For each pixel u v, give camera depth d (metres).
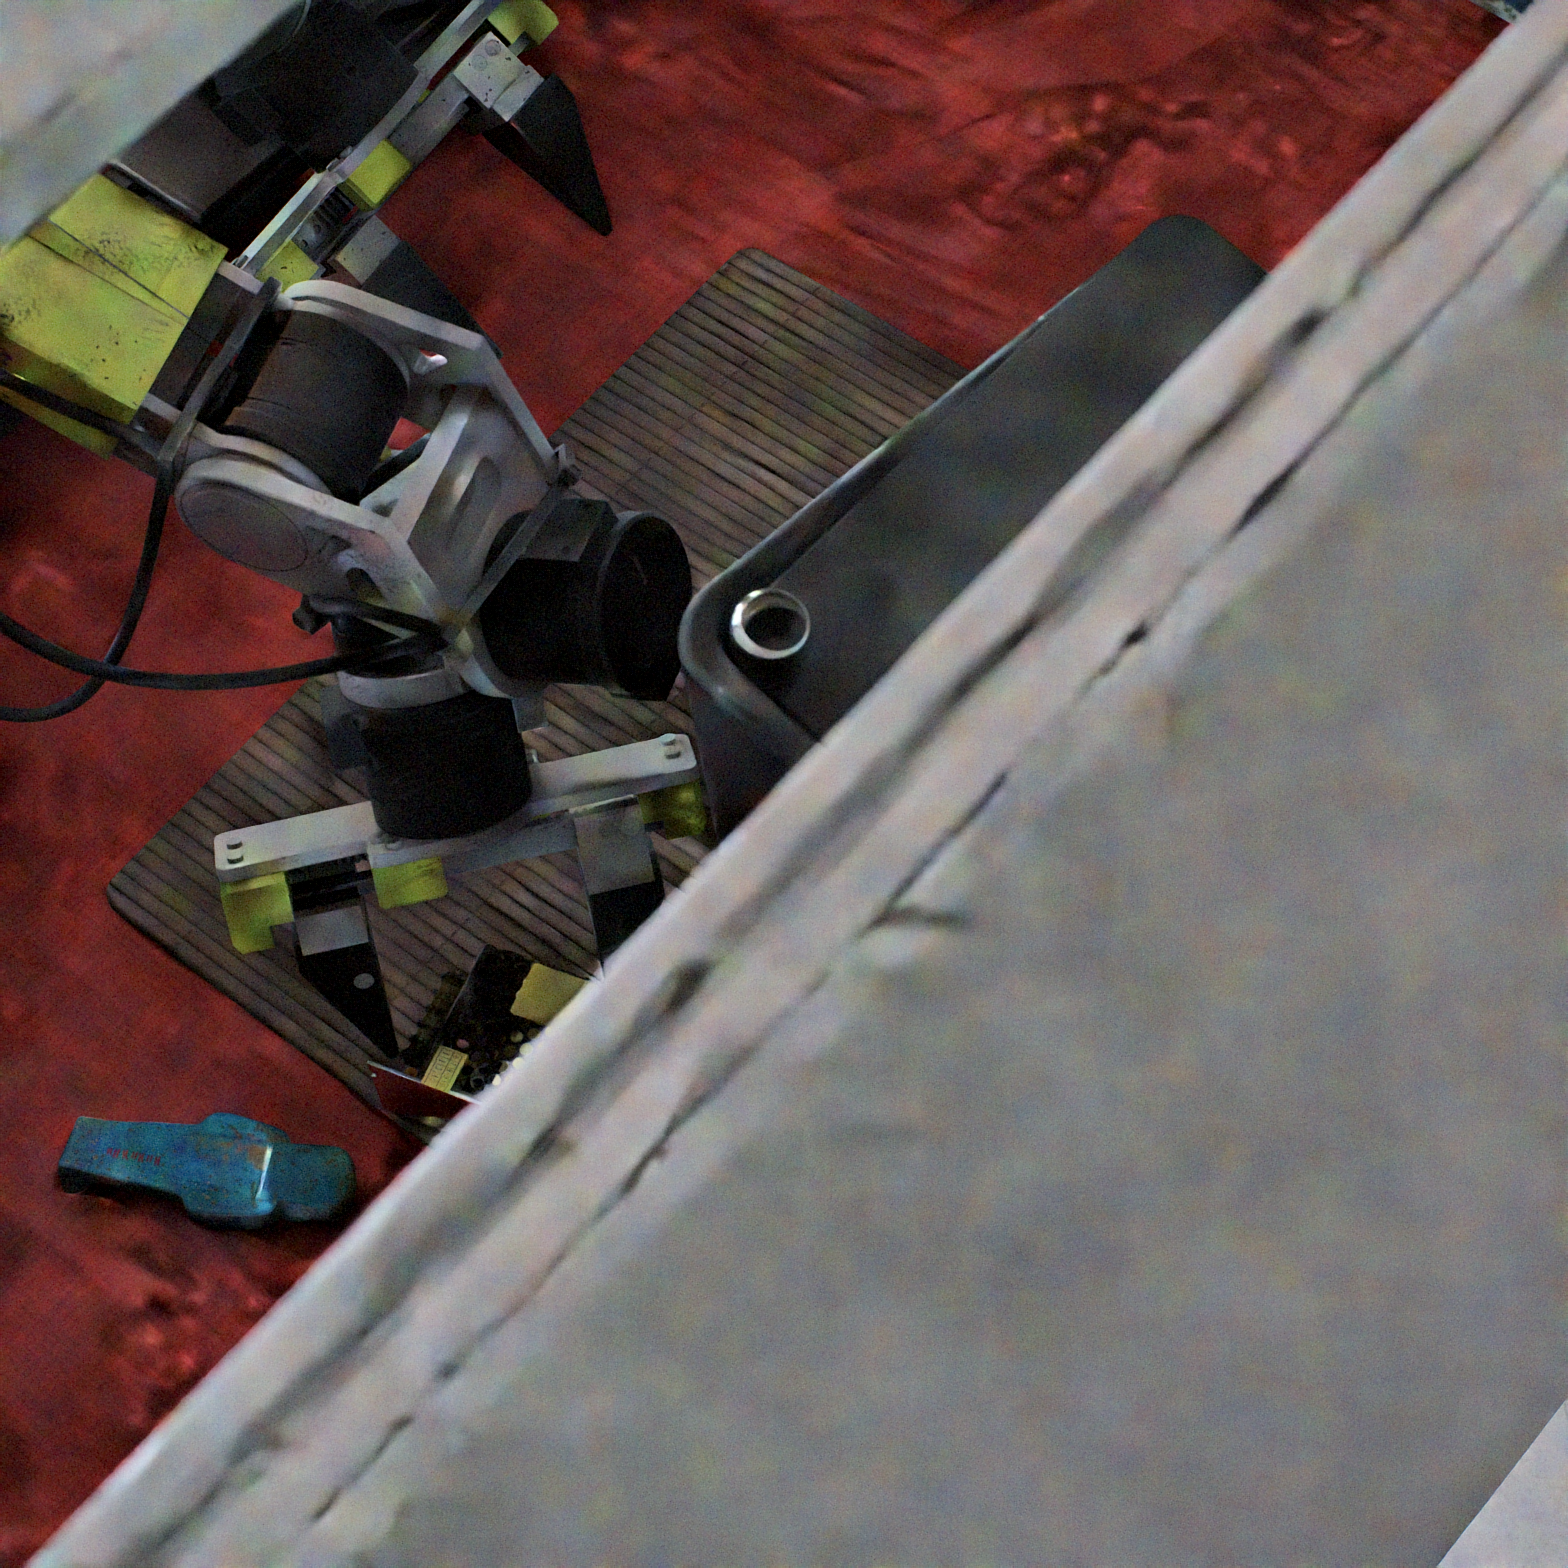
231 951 1.261
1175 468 0.427
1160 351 0.954
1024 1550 0.607
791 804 0.402
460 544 1.088
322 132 1.267
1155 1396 0.621
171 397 1.046
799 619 0.940
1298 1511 0.822
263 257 1.262
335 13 1.261
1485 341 0.436
